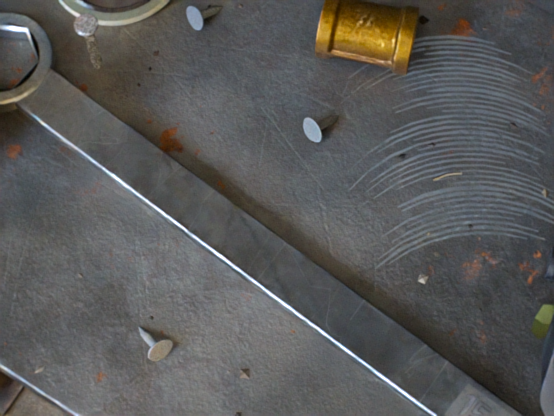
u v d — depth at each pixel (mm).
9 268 495
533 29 526
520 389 476
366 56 505
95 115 507
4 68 523
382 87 518
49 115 508
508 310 487
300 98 517
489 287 490
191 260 495
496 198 502
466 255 494
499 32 525
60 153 510
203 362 482
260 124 513
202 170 507
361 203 502
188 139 512
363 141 510
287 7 530
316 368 480
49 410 1441
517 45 523
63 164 509
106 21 525
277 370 480
